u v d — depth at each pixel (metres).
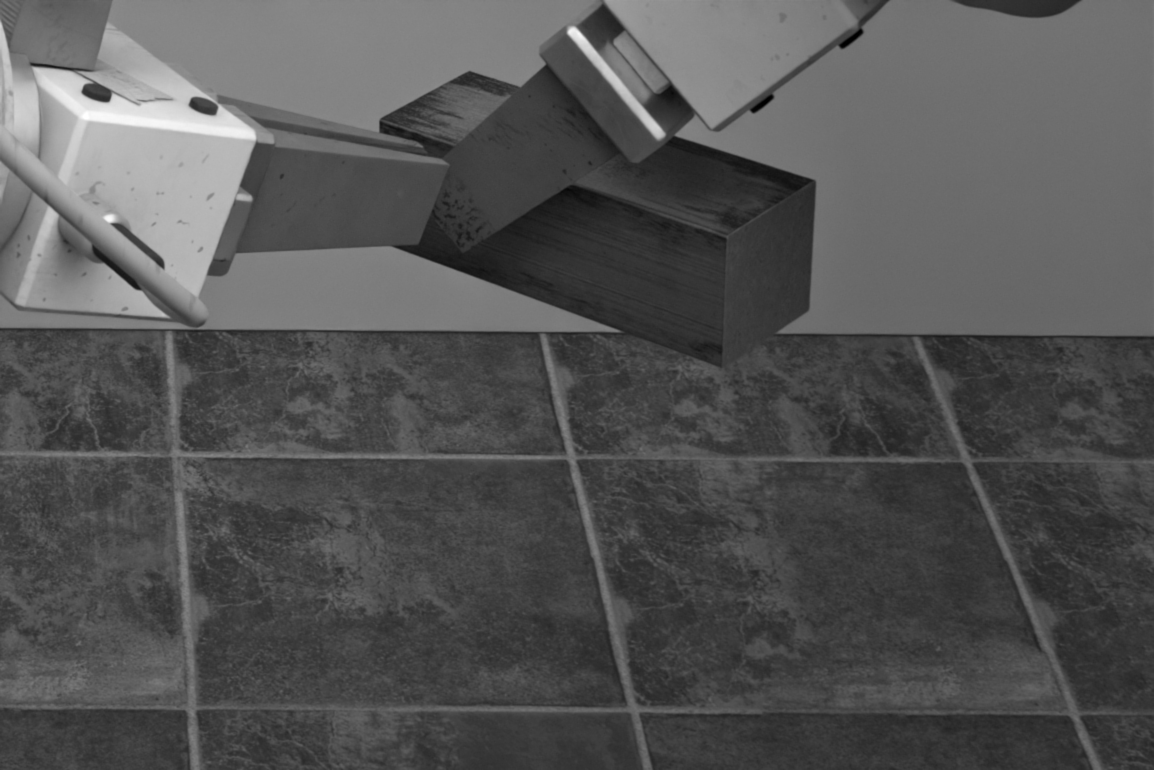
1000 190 1.228
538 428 1.209
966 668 1.090
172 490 1.173
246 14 1.186
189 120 0.641
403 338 1.261
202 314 0.599
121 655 1.092
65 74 0.644
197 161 0.643
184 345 1.255
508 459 1.192
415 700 1.073
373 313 1.260
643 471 1.186
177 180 0.643
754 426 1.212
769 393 1.231
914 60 1.197
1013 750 1.054
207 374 1.238
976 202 1.231
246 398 1.224
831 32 0.666
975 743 1.057
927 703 1.074
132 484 1.176
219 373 1.239
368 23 1.188
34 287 0.638
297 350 1.253
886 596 1.124
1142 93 1.205
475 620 1.110
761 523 1.160
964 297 1.256
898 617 1.114
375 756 1.049
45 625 1.105
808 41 0.670
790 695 1.077
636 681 1.083
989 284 1.252
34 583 1.125
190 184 0.645
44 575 1.129
